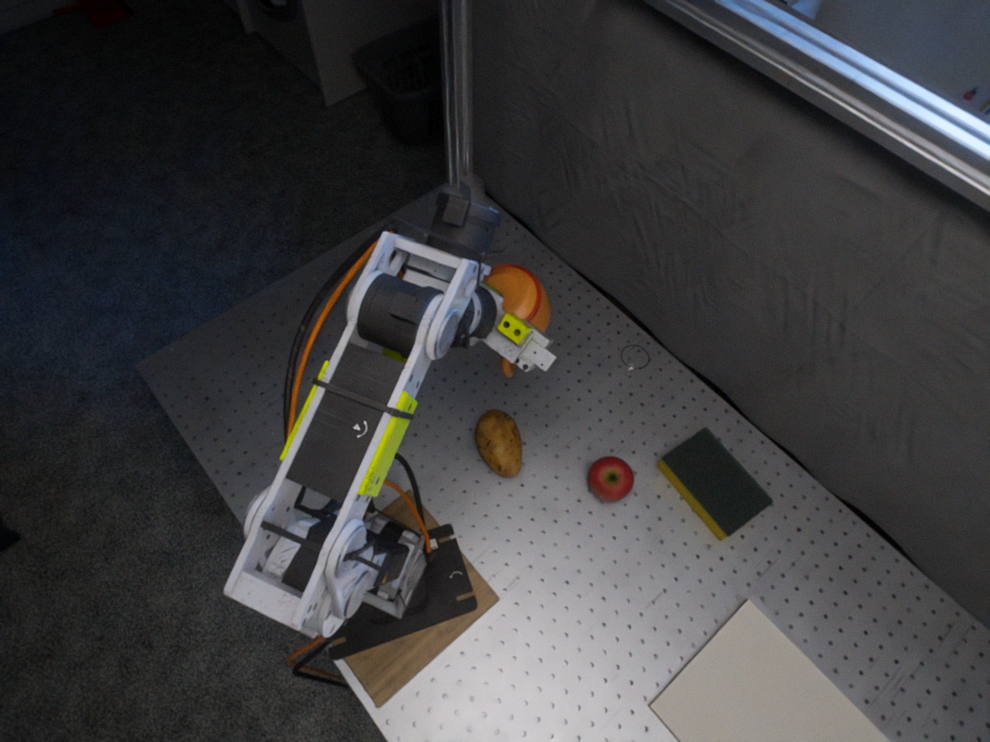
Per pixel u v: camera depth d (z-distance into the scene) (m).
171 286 2.029
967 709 0.823
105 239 2.122
